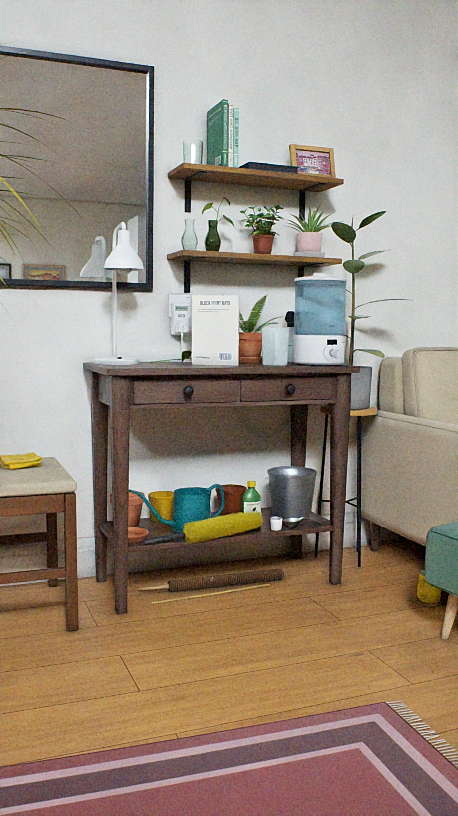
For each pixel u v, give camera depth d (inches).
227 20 106.02
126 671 76.61
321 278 98.20
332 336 99.28
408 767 59.44
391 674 76.55
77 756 60.49
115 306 100.16
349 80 114.51
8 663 77.81
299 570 110.19
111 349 104.64
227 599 97.91
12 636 84.77
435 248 123.83
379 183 118.43
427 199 122.24
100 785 56.58
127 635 85.78
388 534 125.30
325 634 86.79
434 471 100.98
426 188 121.95
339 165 115.36
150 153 102.64
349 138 115.55
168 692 72.25
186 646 83.03
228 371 93.08
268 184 108.81
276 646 83.33
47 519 100.32
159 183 104.77
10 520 101.68
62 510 84.96
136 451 107.59
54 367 101.85
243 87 108.03
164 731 65.04
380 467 113.53
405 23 117.30
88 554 105.69
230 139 100.63
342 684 74.31
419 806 54.33
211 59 105.73
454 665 78.65
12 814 52.73
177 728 65.59
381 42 115.98
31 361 100.58
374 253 113.37
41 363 101.12
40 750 61.56
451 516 97.76
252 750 61.87
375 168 117.87
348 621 90.78
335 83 113.65
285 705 69.97
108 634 85.96
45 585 102.08
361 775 58.34
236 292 110.97
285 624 89.69
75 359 102.84
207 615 92.27
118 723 66.25
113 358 98.40
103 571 103.93
